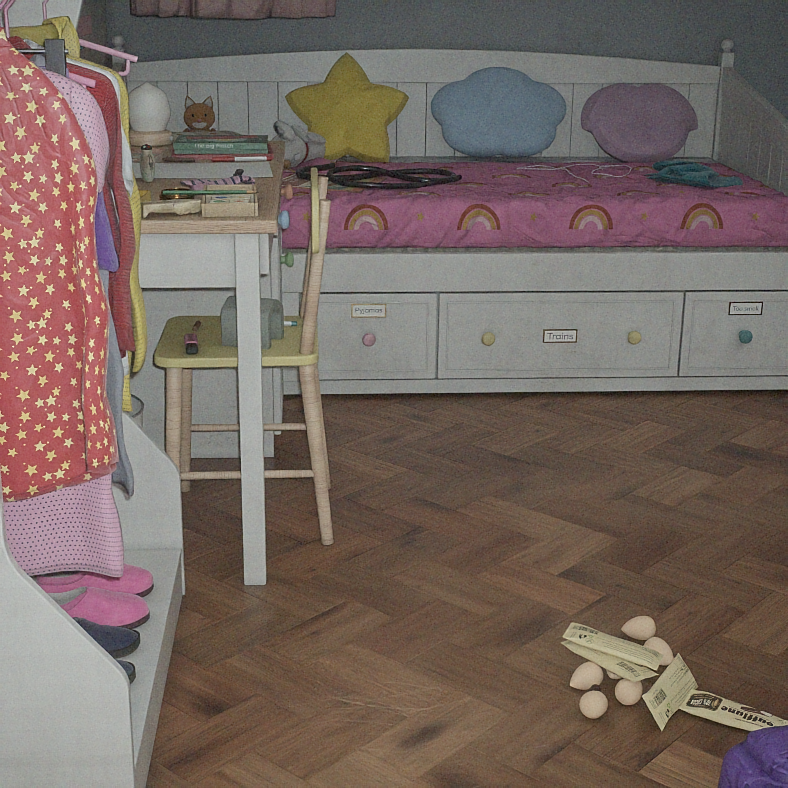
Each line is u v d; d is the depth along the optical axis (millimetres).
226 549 2618
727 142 4220
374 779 1885
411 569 2540
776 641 2283
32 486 1656
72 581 2179
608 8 4213
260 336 2320
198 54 4179
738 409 3479
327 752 1948
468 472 3028
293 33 4177
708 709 2042
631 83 4240
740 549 2642
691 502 2872
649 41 4254
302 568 2539
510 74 4111
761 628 2327
